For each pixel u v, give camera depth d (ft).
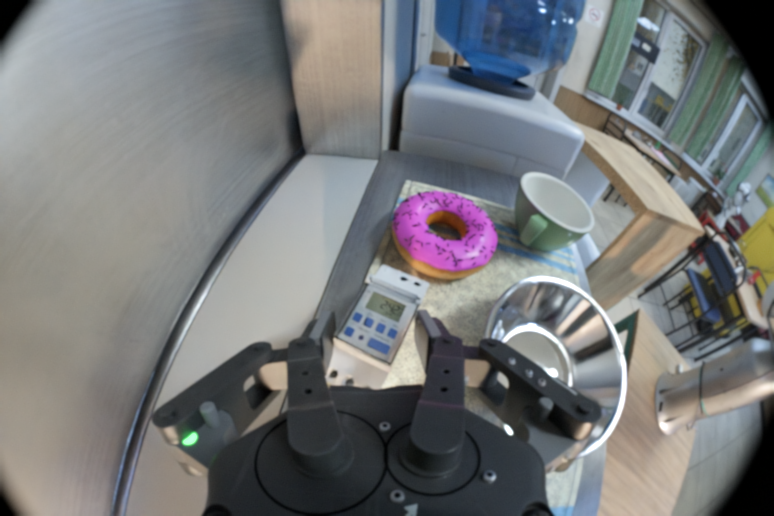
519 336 0.590
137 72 0.282
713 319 1.580
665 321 3.166
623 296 2.589
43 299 0.200
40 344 0.184
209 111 0.555
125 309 0.427
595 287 2.369
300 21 0.610
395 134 1.524
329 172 1.062
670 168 3.422
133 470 0.346
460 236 0.808
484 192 0.982
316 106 0.936
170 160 0.487
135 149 0.370
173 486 0.348
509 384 0.234
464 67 1.307
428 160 1.124
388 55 0.821
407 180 0.994
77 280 0.286
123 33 0.190
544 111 0.949
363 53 0.702
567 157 0.991
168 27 0.283
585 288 0.688
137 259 0.454
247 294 0.699
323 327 0.381
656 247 1.572
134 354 0.455
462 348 0.293
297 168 1.094
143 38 0.243
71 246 0.264
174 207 0.547
